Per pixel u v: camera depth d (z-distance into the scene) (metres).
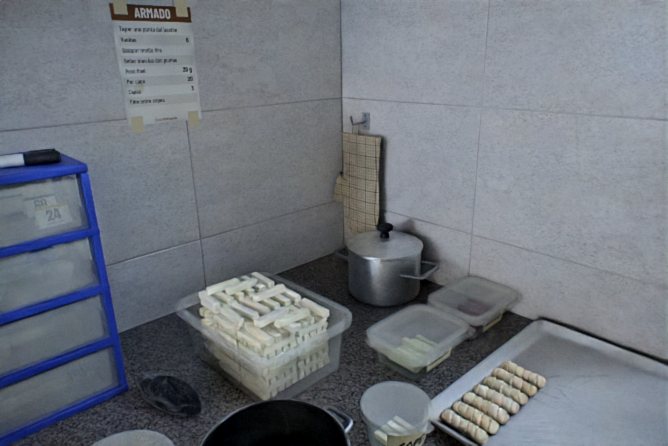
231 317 0.835
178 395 0.768
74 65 0.861
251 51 1.094
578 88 0.870
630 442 0.706
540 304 1.022
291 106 1.203
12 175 0.658
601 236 0.900
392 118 1.199
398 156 1.213
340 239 1.431
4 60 0.791
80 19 0.852
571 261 0.954
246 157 1.147
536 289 1.021
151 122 0.975
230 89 1.079
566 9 0.854
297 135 1.236
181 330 1.028
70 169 0.704
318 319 0.857
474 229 1.099
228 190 1.134
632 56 0.798
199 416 0.781
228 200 1.140
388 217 1.287
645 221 0.840
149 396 0.793
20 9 0.791
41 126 0.848
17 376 0.718
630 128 0.824
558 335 0.965
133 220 0.996
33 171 0.675
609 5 0.805
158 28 0.944
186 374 0.885
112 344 0.807
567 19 0.856
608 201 0.877
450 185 1.119
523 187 0.990
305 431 0.663
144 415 0.785
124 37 0.906
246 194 1.170
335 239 1.417
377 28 1.169
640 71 0.794
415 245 1.117
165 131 1.000
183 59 0.991
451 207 1.131
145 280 1.043
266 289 0.898
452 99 1.063
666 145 0.792
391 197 1.263
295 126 1.225
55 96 0.852
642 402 0.786
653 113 0.795
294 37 1.164
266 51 1.120
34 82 0.826
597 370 0.866
